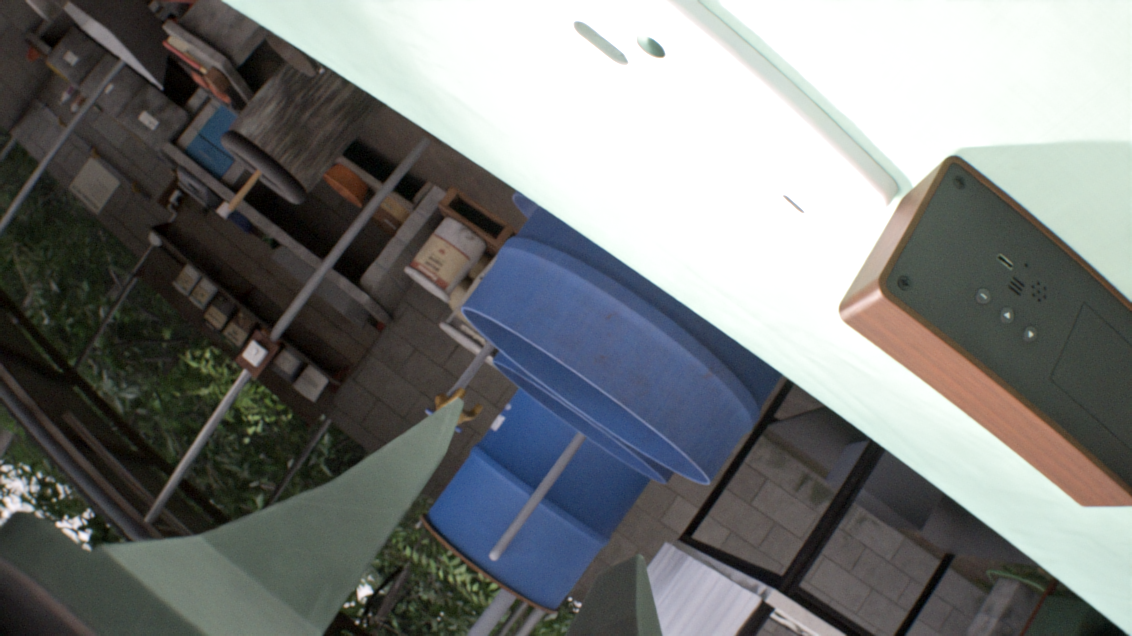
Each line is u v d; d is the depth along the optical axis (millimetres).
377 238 5179
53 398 4396
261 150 2979
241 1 695
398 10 492
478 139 639
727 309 621
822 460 3365
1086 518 477
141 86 4776
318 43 669
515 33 424
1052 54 197
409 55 558
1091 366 258
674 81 345
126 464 4569
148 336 11950
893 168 311
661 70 343
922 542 4664
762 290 536
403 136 4056
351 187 4670
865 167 314
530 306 1313
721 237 502
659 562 3242
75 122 3731
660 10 301
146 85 4759
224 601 63
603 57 389
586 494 2597
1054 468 279
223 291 4830
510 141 594
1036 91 215
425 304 5099
